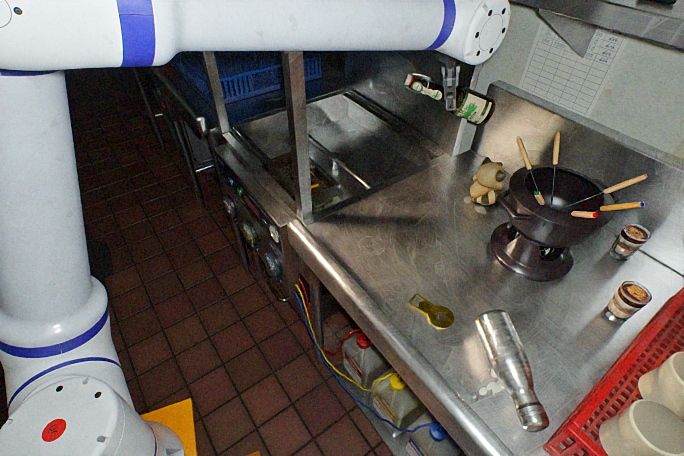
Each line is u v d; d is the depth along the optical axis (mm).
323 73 1703
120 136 2898
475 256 941
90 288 622
